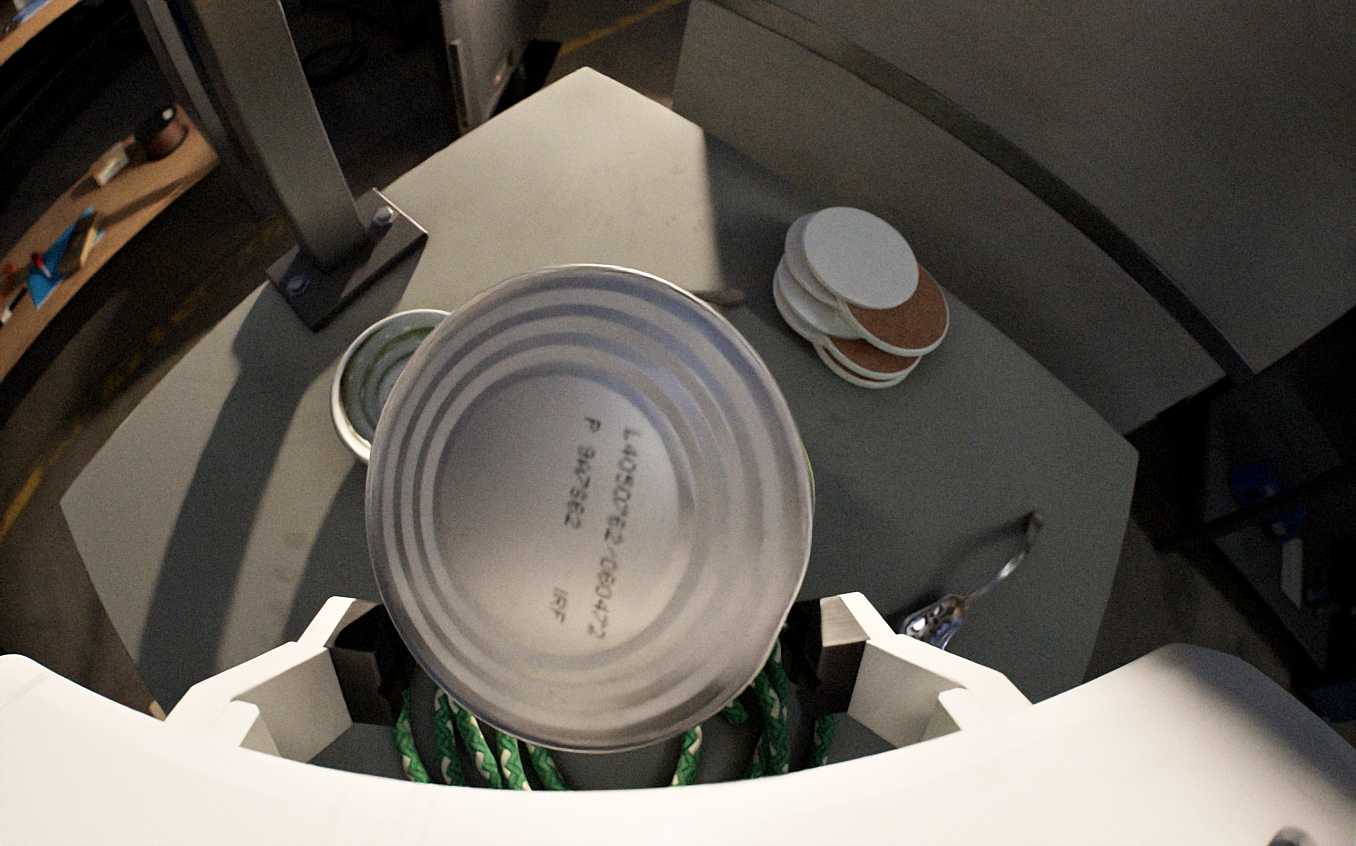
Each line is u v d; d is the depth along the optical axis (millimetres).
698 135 423
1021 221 454
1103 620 1064
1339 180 199
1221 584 1151
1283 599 966
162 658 183
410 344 287
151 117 1001
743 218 385
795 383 326
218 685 52
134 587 196
